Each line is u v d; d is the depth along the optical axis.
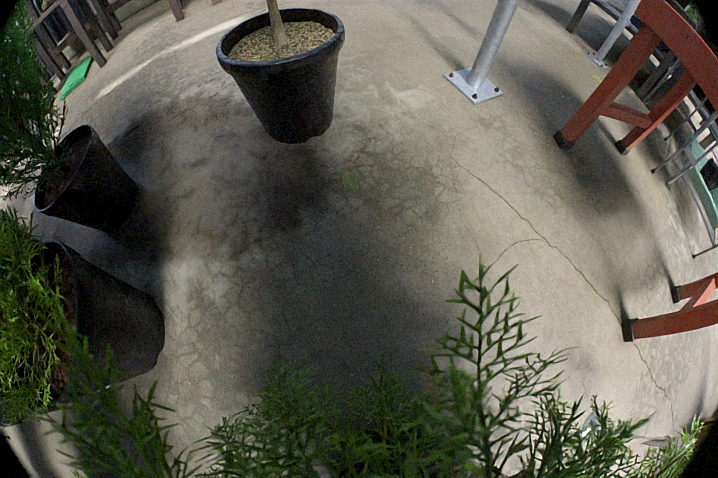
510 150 0.542
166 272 0.413
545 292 0.415
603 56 0.812
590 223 0.475
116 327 0.246
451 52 0.700
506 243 0.452
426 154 0.525
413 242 0.449
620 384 0.329
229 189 0.482
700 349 0.308
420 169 0.509
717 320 0.124
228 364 0.361
